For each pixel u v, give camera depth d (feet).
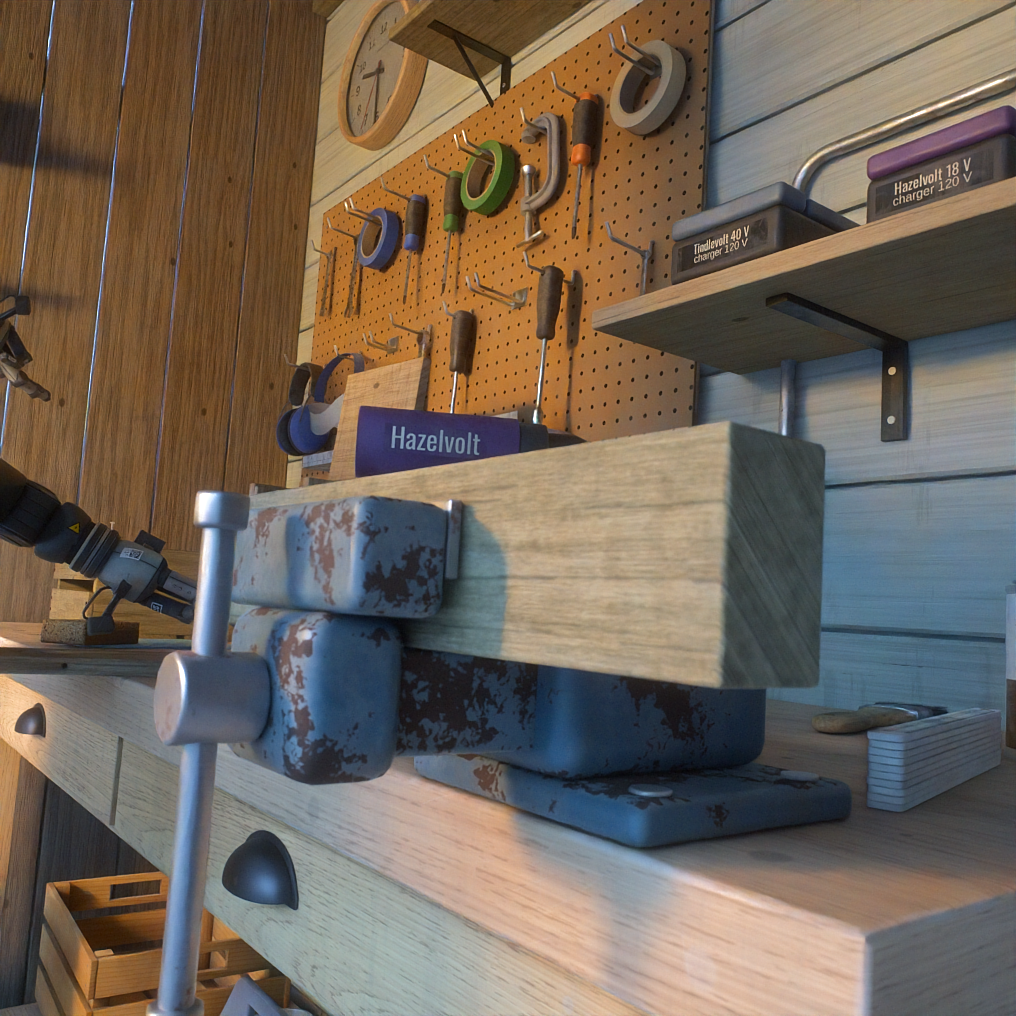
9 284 5.865
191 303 6.562
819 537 0.799
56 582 5.953
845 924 0.840
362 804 1.523
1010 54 2.917
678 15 4.012
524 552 0.922
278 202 6.996
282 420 6.266
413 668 1.072
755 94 3.729
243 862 2.136
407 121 6.057
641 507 0.801
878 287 2.606
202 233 6.632
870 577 3.097
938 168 2.299
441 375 5.217
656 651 0.769
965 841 1.204
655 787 1.125
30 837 5.799
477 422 2.579
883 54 3.281
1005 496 2.779
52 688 3.324
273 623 1.030
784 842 1.137
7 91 5.907
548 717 1.158
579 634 0.845
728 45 3.876
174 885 0.961
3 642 4.160
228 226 6.751
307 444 6.111
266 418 6.863
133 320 6.316
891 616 3.023
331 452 5.480
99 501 6.132
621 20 4.312
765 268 2.589
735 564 0.730
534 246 4.655
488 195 4.802
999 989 0.952
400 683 1.027
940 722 1.619
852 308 2.789
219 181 6.725
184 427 6.493
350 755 0.968
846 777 1.666
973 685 2.791
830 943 0.841
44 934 5.269
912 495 3.012
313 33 7.237
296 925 2.051
